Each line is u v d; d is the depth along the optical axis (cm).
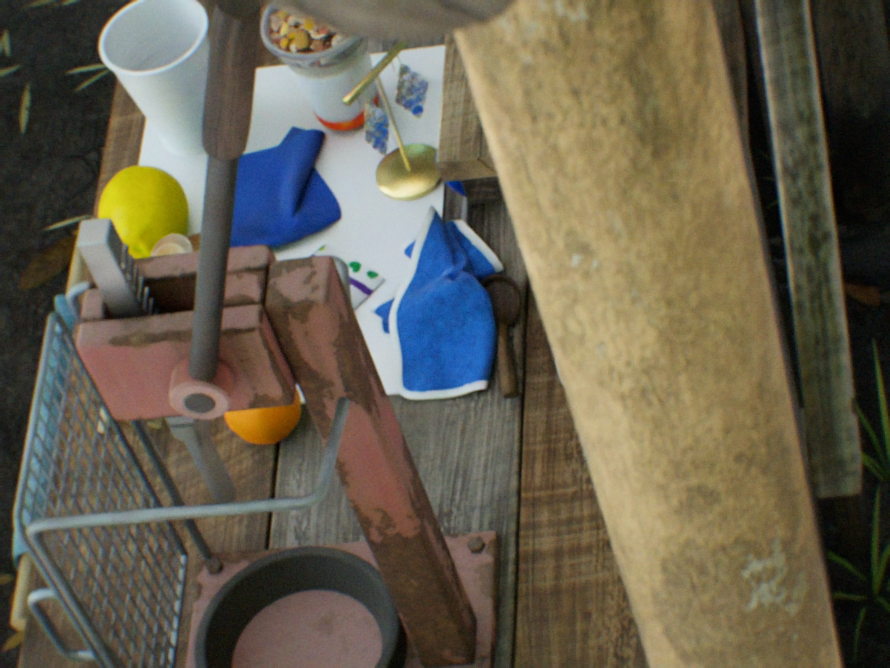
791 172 99.0
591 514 194.9
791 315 310.3
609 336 87.2
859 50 292.9
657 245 83.5
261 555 197.5
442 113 174.7
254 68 135.0
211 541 201.2
